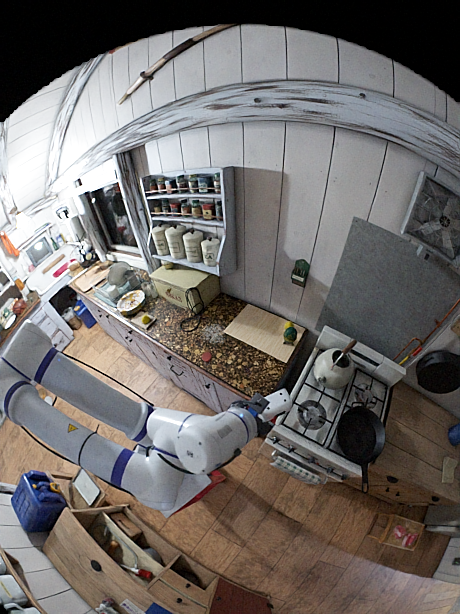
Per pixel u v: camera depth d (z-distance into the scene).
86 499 1.046
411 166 0.258
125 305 1.237
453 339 0.574
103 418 0.557
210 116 0.334
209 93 0.239
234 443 0.385
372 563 0.953
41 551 0.432
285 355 1.034
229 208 0.736
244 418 0.453
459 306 0.469
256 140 0.449
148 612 0.393
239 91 0.216
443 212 0.277
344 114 0.194
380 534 1.107
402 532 0.913
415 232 0.421
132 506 1.333
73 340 2.345
